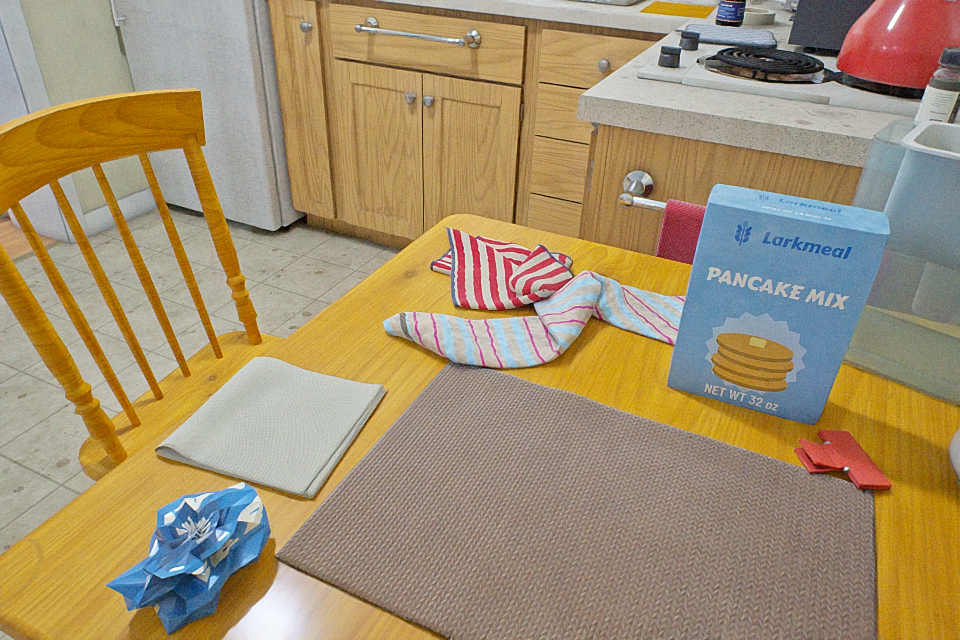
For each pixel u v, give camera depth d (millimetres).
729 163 985
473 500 551
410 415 634
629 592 484
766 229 574
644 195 1047
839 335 593
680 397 676
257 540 479
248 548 475
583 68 1850
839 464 590
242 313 1194
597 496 560
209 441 590
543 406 651
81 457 979
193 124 1073
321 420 621
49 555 495
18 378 1829
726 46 1393
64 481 1529
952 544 533
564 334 725
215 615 460
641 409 658
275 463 573
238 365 1172
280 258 2456
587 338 759
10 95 2233
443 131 2137
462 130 2099
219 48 2245
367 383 677
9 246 2458
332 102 2280
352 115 2249
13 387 1797
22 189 871
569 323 739
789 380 632
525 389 673
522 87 1965
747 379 648
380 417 635
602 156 1062
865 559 514
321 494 553
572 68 1863
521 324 767
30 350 1937
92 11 2346
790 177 958
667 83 1106
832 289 576
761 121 939
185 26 2263
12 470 1551
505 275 849
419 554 505
